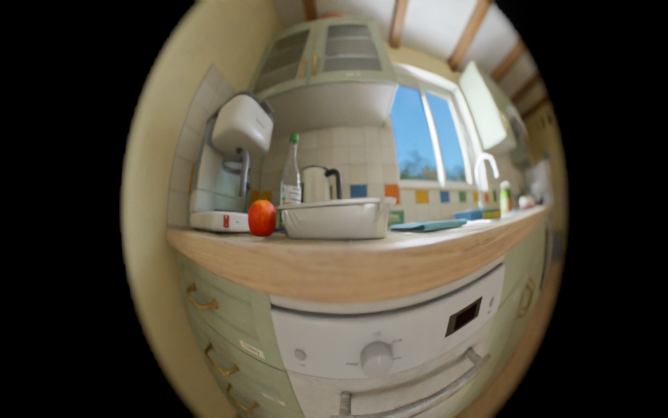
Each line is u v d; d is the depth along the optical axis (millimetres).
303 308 135
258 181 738
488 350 107
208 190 252
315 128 764
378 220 179
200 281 160
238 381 127
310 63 473
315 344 124
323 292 108
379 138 757
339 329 125
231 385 120
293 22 607
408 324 122
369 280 107
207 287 158
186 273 160
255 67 506
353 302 107
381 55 463
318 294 108
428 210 708
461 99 808
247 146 304
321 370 119
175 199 176
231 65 313
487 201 685
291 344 124
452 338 113
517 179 665
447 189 706
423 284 104
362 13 588
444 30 467
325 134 772
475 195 697
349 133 766
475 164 825
